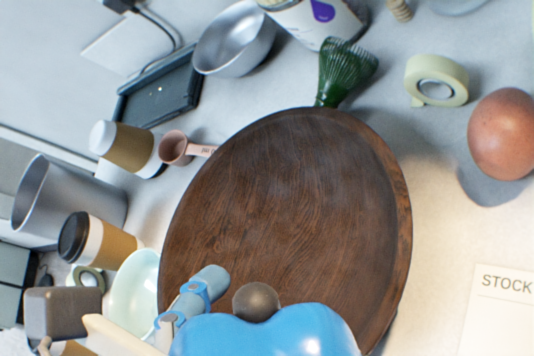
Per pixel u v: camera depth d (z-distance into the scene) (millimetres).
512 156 260
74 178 566
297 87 470
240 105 528
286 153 403
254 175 429
